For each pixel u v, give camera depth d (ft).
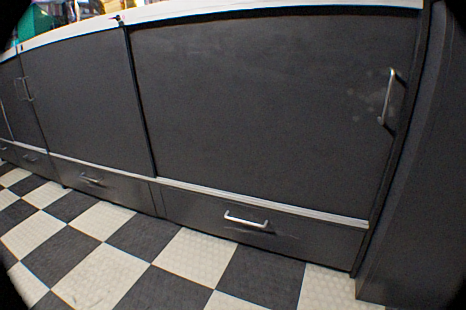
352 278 2.663
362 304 2.360
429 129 1.434
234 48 2.061
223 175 2.801
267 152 2.419
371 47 1.649
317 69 1.878
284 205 2.632
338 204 2.372
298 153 2.289
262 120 2.277
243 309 2.414
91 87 2.941
